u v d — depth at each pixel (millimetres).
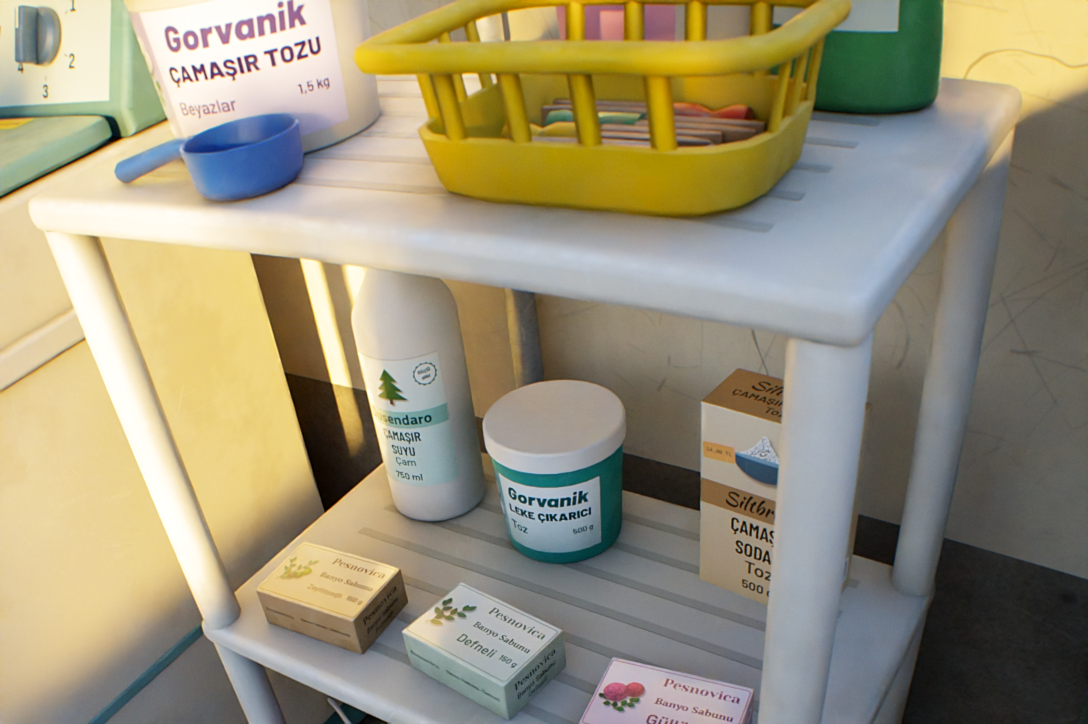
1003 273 592
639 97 437
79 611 840
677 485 877
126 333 605
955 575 761
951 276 523
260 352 915
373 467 1122
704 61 305
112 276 587
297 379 1099
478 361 922
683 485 873
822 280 316
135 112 722
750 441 614
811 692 442
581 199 379
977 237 500
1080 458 637
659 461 871
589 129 352
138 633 903
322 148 507
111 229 513
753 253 338
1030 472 667
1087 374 598
